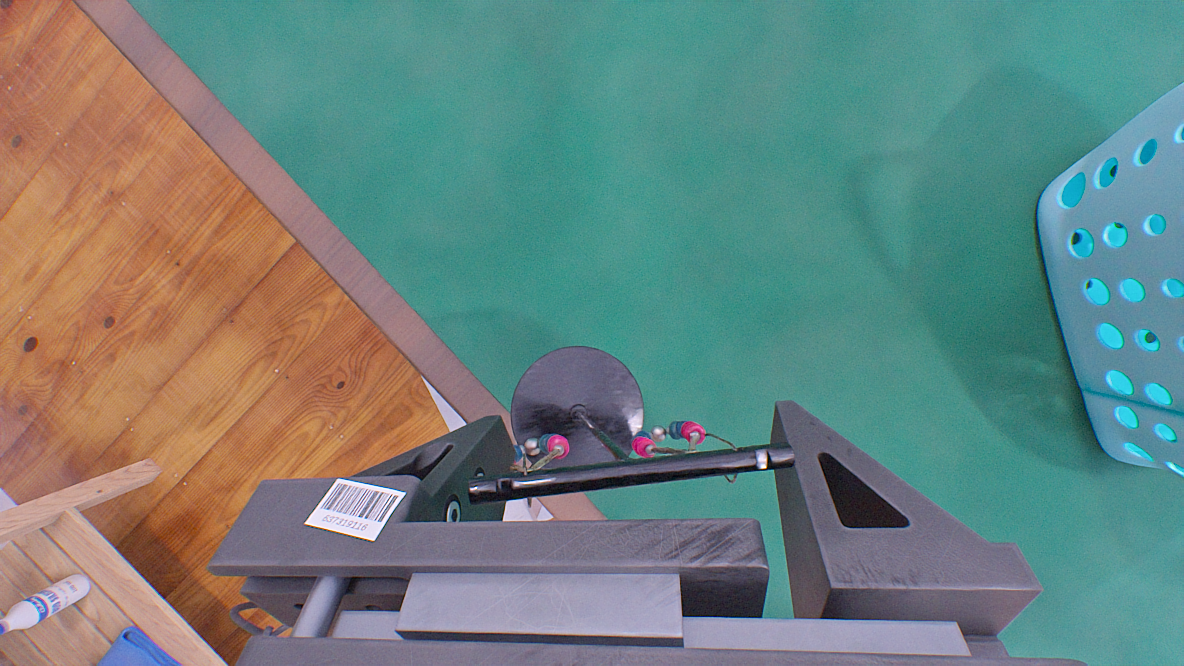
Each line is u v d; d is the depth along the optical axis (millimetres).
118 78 1041
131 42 273
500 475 101
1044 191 233
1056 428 250
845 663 57
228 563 80
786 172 247
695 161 250
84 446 1167
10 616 866
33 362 1151
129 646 950
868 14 234
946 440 256
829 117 241
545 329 269
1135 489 250
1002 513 258
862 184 244
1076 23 226
